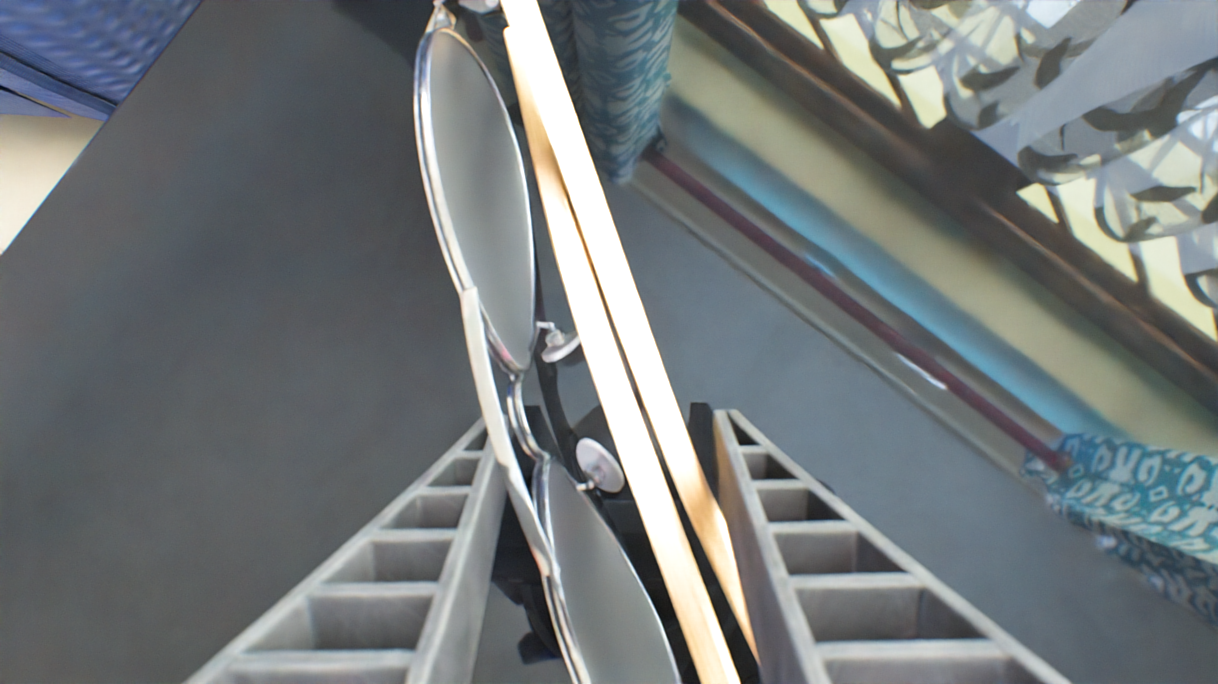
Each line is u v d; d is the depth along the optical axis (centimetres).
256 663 8.8
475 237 15.7
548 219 15.0
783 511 12.5
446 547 11.2
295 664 8.7
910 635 10.1
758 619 11.0
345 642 10.2
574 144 14.6
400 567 11.3
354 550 10.9
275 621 9.5
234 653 8.9
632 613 17.3
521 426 14.4
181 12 32.7
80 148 42.5
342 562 10.7
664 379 14.8
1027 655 8.6
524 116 16.0
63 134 42.6
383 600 10.0
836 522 11.3
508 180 17.9
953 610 9.4
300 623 9.9
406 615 10.0
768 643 10.3
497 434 13.5
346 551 10.9
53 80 32.4
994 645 8.8
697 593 14.1
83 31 29.2
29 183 42.5
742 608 16.1
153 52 33.1
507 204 17.7
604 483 16.0
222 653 8.9
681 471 14.9
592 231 14.7
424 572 11.4
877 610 10.0
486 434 15.0
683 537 14.5
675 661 17.7
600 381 14.2
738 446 13.8
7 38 29.3
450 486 13.6
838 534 11.2
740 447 13.8
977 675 8.7
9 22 27.6
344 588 10.1
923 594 9.9
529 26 14.7
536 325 15.8
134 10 30.4
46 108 37.5
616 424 14.2
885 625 10.1
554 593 13.3
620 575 17.5
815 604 10.0
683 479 14.9
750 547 11.5
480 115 16.9
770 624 10.2
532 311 17.1
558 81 14.8
